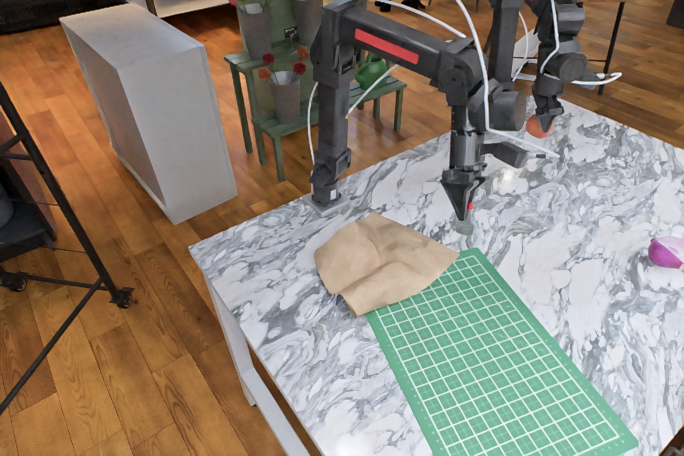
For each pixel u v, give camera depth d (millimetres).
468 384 741
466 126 732
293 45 2291
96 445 1374
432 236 1008
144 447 1368
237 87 2297
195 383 1522
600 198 1100
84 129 2798
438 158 1239
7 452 1363
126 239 2053
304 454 1136
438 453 662
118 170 2462
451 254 960
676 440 1362
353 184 1156
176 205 2068
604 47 3667
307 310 861
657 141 1287
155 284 1850
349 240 914
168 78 1738
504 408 710
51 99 3109
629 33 3893
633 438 674
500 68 1195
